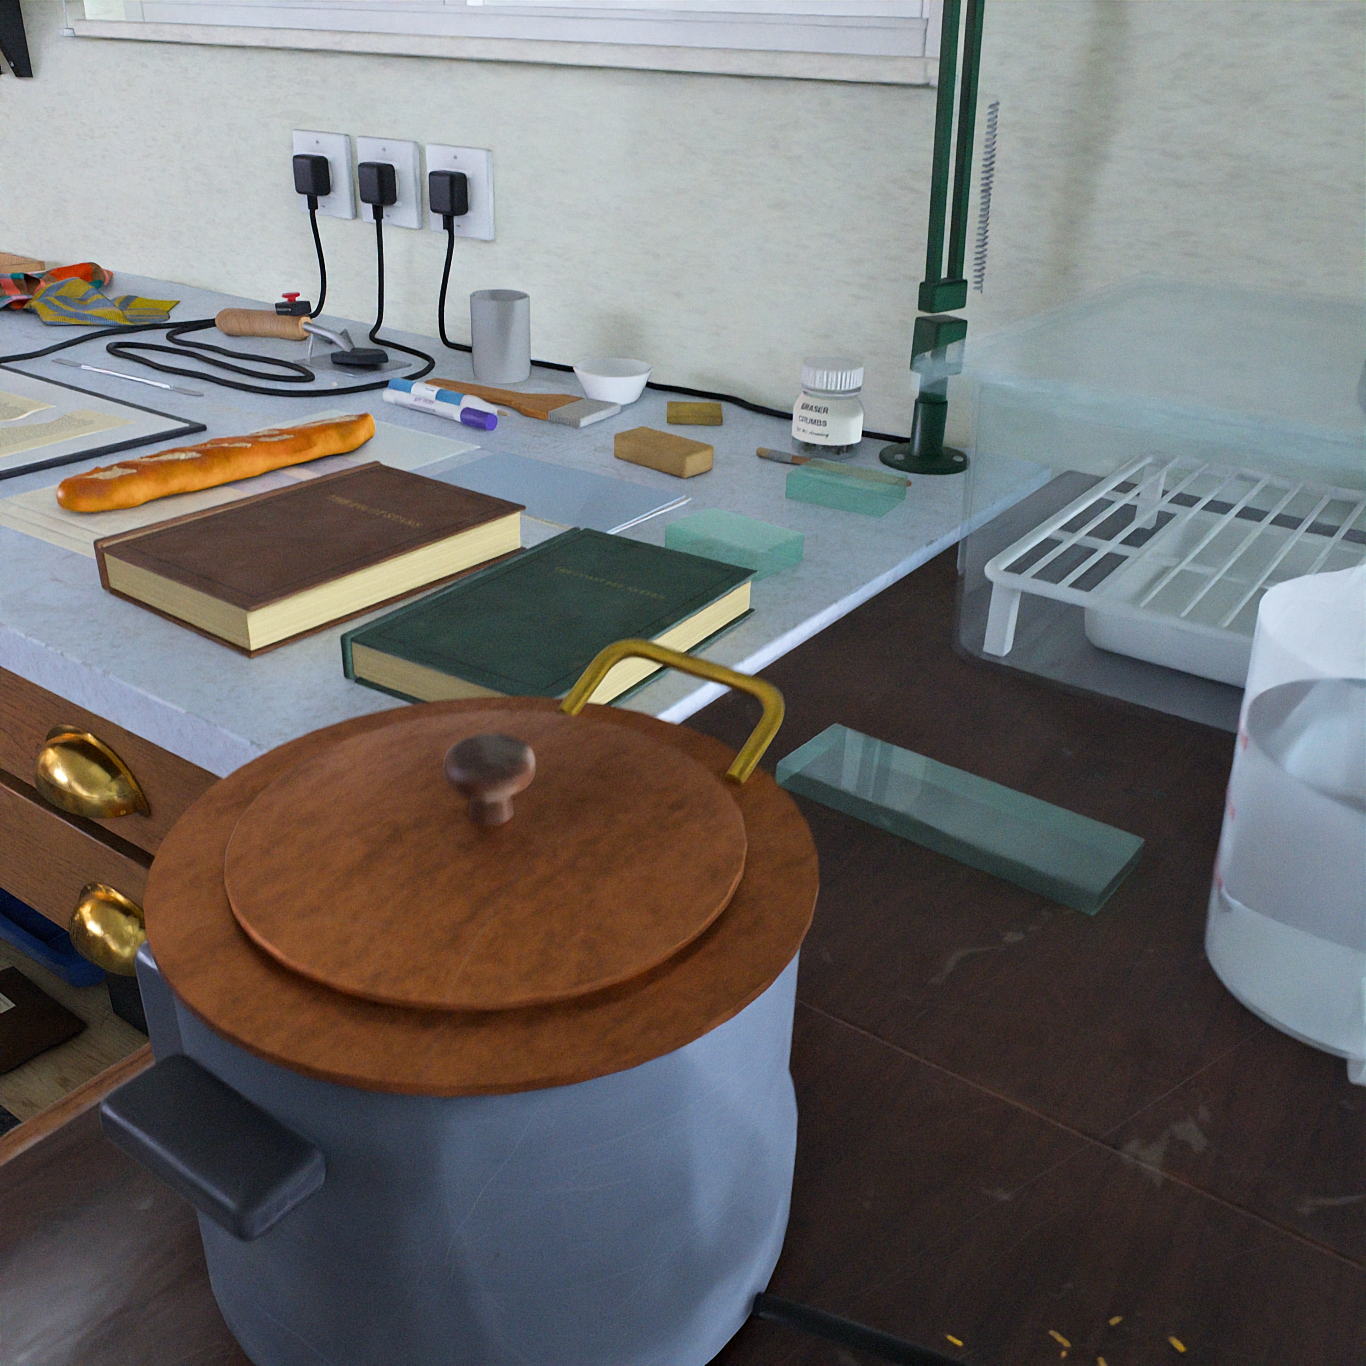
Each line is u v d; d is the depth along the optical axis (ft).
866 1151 1.275
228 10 4.744
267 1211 0.819
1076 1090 1.359
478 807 1.012
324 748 1.177
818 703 2.126
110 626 2.298
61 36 5.096
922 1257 1.166
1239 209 2.913
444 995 0.859
